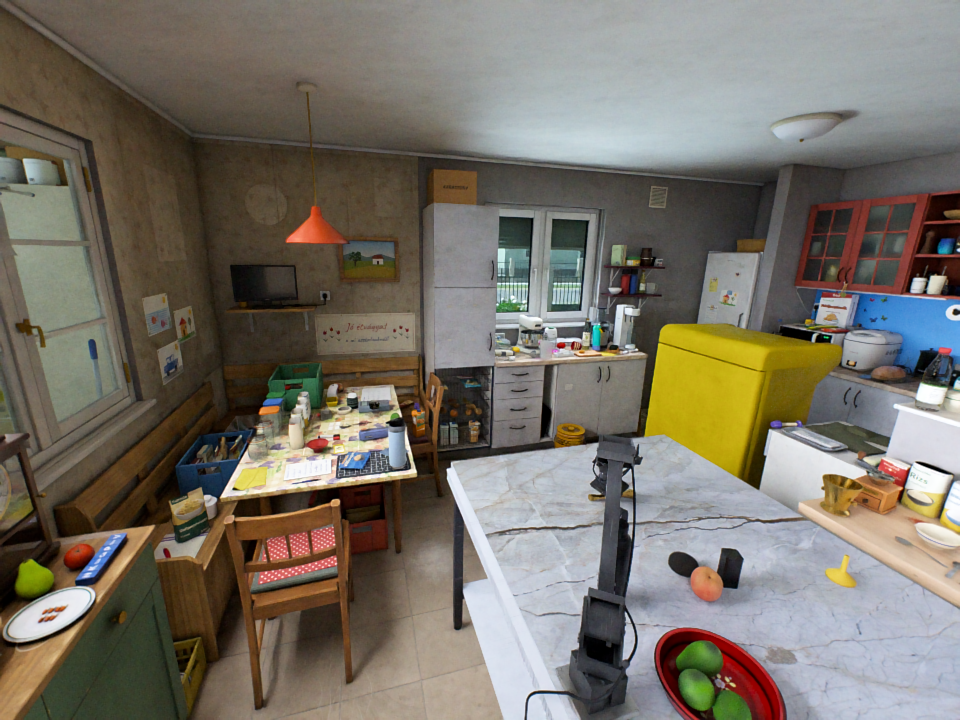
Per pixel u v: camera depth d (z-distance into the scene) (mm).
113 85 2008
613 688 778
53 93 1598
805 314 3968
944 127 2471
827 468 1999
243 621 2011
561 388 3675
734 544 1319
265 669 1784
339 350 3613
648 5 1335
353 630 1977
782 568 1221
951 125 2432
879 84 1891
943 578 1214
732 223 4435
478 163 3546
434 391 3118
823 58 1660
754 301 3953
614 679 801
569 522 1411
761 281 3825
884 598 1119
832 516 1498
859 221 3297
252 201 3153
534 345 3721
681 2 1316
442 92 2103
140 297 2156
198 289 2938
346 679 1729
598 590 852
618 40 1557
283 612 1612
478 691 1713
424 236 3469
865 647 976
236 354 3392
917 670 923
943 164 3051
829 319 3682
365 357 3695
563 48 1627
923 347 3206
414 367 3792
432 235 3099
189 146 2909
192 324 2798
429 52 1683
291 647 1885
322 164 3221
